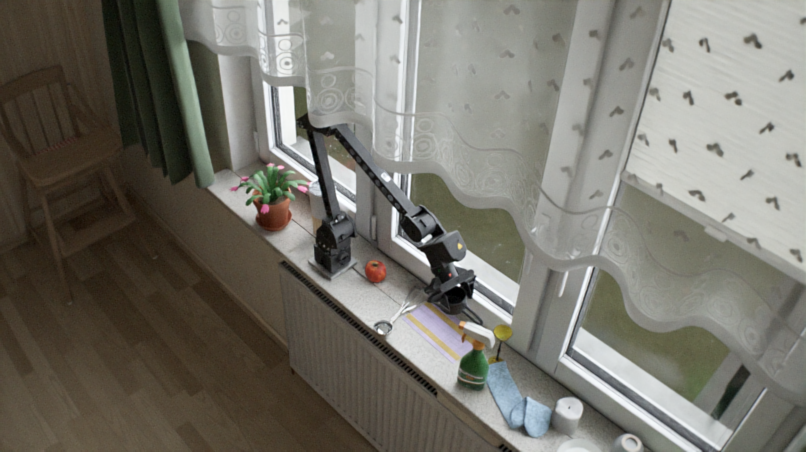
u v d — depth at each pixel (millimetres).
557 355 1765
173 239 3463
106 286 3192
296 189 2462
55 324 2988
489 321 1923
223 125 2422
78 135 3140
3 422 2564
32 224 3402
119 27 2197
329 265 2108
